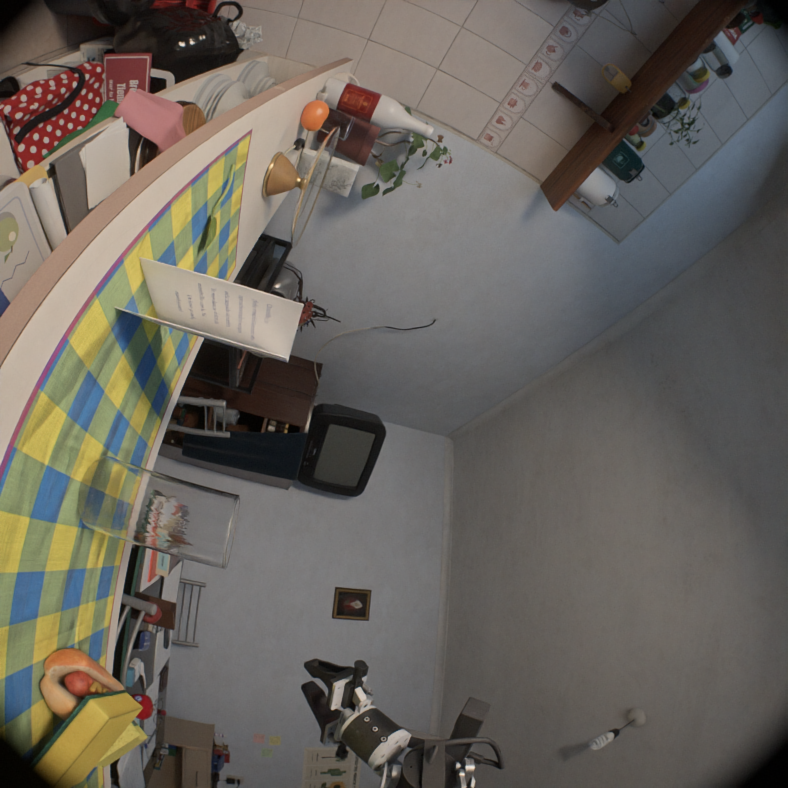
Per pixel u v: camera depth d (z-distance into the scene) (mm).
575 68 632
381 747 201
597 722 867
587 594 1282
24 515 120
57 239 278
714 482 915
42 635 117
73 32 328
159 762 810
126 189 178
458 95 780
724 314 1004
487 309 1609
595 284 1370
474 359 1984
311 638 1820
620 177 800
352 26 605
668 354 1266
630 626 1004
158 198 211
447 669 1946
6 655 74
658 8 380
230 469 1932
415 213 1186
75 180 278
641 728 687
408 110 754
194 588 1671
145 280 242
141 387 296
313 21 585
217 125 262
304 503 2266
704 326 1097
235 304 269
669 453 1151
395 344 1920
